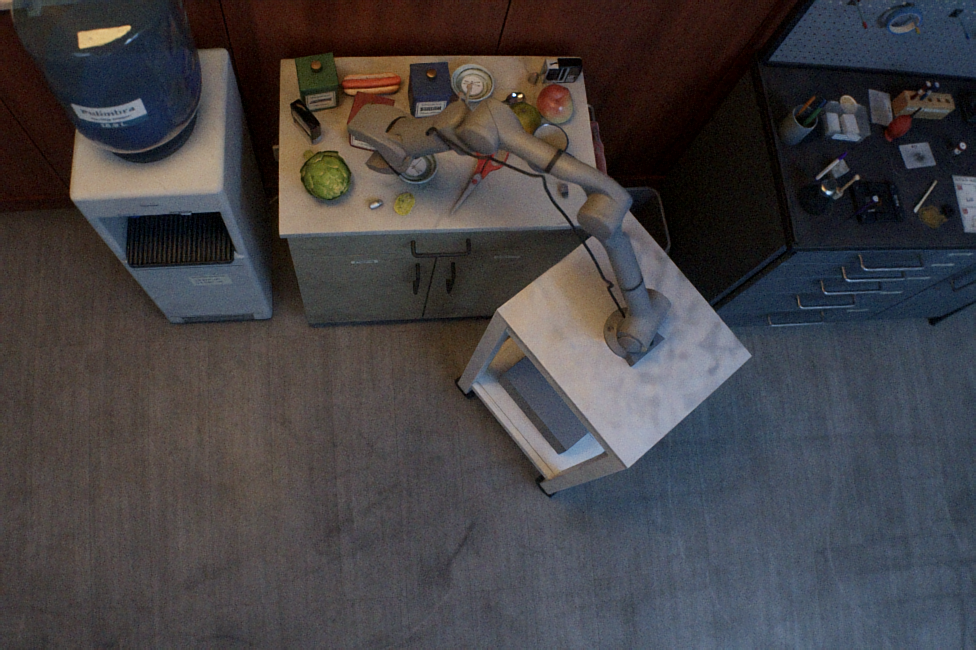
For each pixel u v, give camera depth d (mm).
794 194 1854
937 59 1924
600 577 2426
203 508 2340
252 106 2074
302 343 2502
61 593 2221
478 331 2577
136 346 2436
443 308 2400
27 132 2054
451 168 1811
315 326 2520
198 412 2410
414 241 1855
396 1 1712
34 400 2353
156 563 2282
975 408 2723
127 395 2395
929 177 1921
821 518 2552
